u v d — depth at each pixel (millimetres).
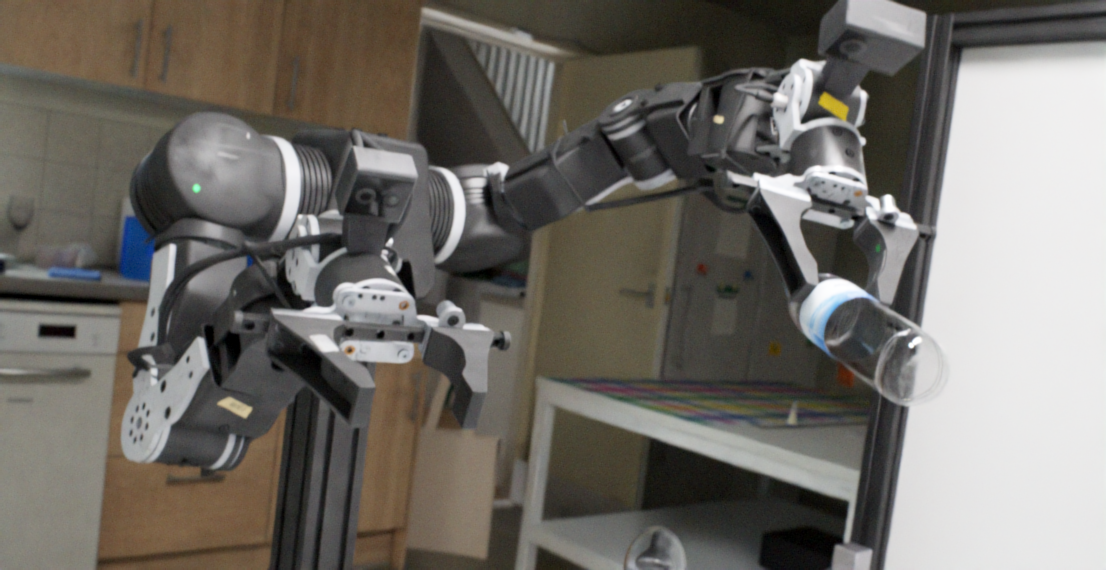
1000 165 1266
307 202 872
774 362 4494
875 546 1326
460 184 1032
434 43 6036
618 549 3067
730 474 4383
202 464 775
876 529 1324
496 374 4664
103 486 2551
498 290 6726
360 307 599
